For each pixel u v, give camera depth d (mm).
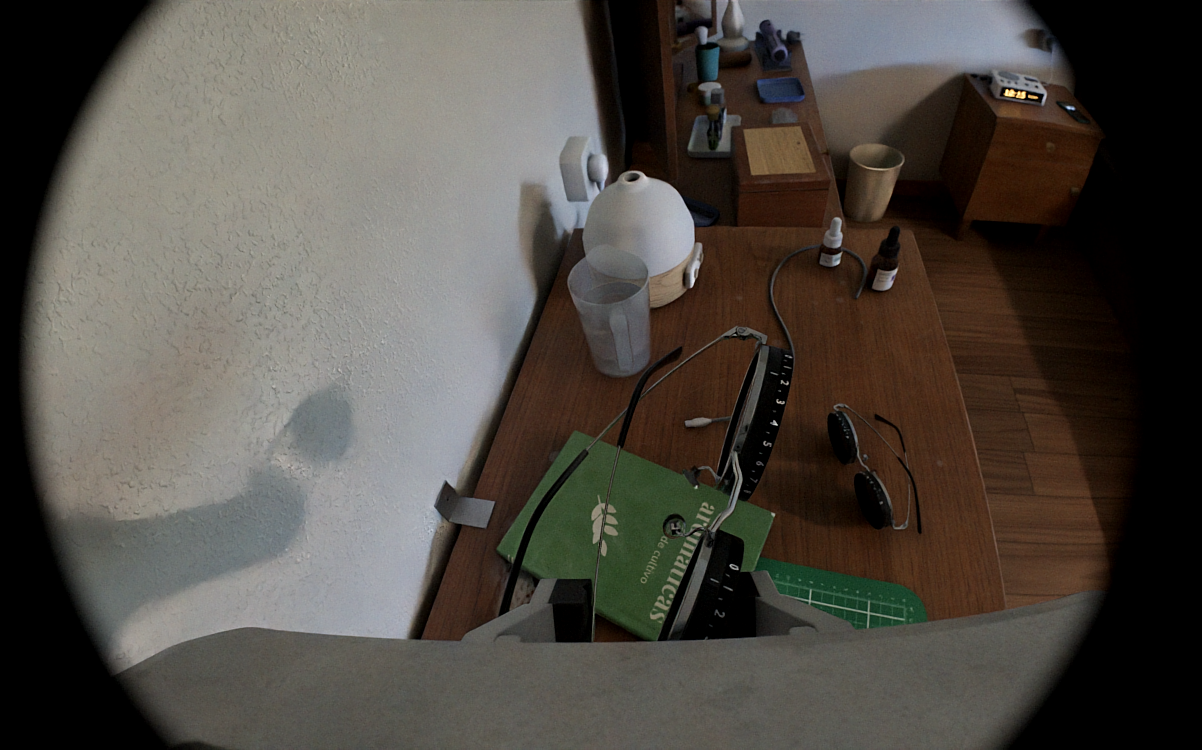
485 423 592
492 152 563
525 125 646
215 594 262
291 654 89
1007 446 1358
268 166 283
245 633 97
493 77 550
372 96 365
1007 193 1673
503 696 76
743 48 1619
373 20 354
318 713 73
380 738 67
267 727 68
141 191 211
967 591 389
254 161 273
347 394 367
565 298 715
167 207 225
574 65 819
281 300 303
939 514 436
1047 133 1460
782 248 705
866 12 1663
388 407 415
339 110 334
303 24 292
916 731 58
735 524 443
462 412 537
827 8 1690
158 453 230
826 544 441
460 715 72
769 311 633
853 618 395
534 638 119
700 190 1111
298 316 317
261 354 291
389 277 406
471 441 561
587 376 615
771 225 972
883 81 1836
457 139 489
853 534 442
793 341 595
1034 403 1423
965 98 1732
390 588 428
